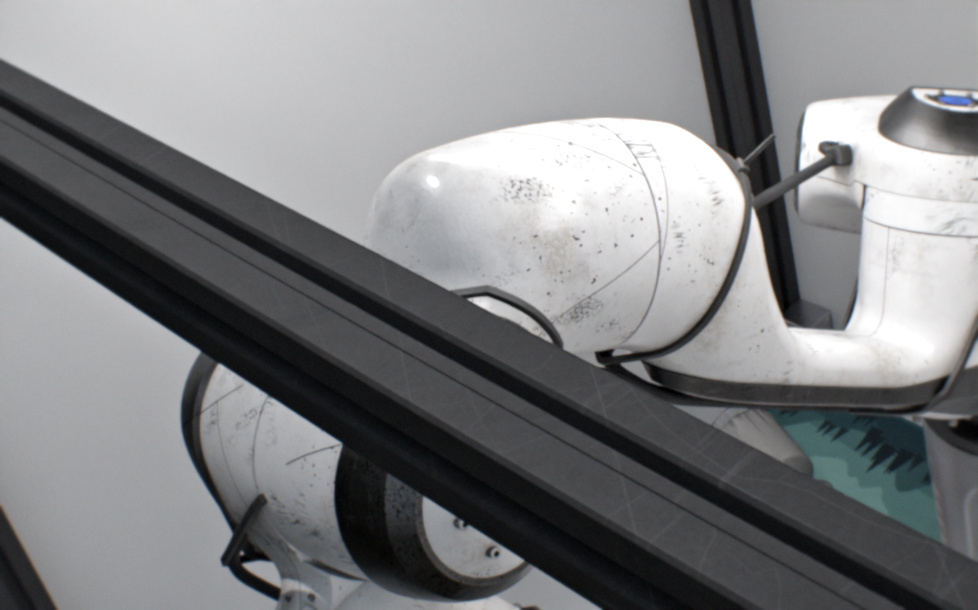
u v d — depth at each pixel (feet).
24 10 3.897
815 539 1.347
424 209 2.595
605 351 2.988
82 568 4.518
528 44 4.940
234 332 1.854
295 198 4.584
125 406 4.444
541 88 5.029
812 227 5.693
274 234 1.830
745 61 5.397
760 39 5.366
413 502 2.333
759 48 5.394
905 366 3.208
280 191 4.545
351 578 2.630
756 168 5.567
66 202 1.989
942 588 1.274
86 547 4.505
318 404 1.739
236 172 4.434
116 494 4.514
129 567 4.619
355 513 2.375
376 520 2.351
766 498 1.386
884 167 3.254
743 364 2.946
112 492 4.504
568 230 2.623
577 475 1.455
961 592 1.266
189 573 4.763
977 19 4.638
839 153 3.356
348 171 4.670
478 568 2.394
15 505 4.317
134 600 4.667
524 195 2.610
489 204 2.586
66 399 4.318
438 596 2.405
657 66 5.313
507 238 2.583
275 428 2.525
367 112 4.646
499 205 2.590
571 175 2.656
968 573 1.279
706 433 1.459
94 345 4.322
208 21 4.230
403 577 2.382
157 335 4.438
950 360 3.237
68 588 4.508
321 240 1.802
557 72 5.049
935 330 3.233
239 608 4.926
